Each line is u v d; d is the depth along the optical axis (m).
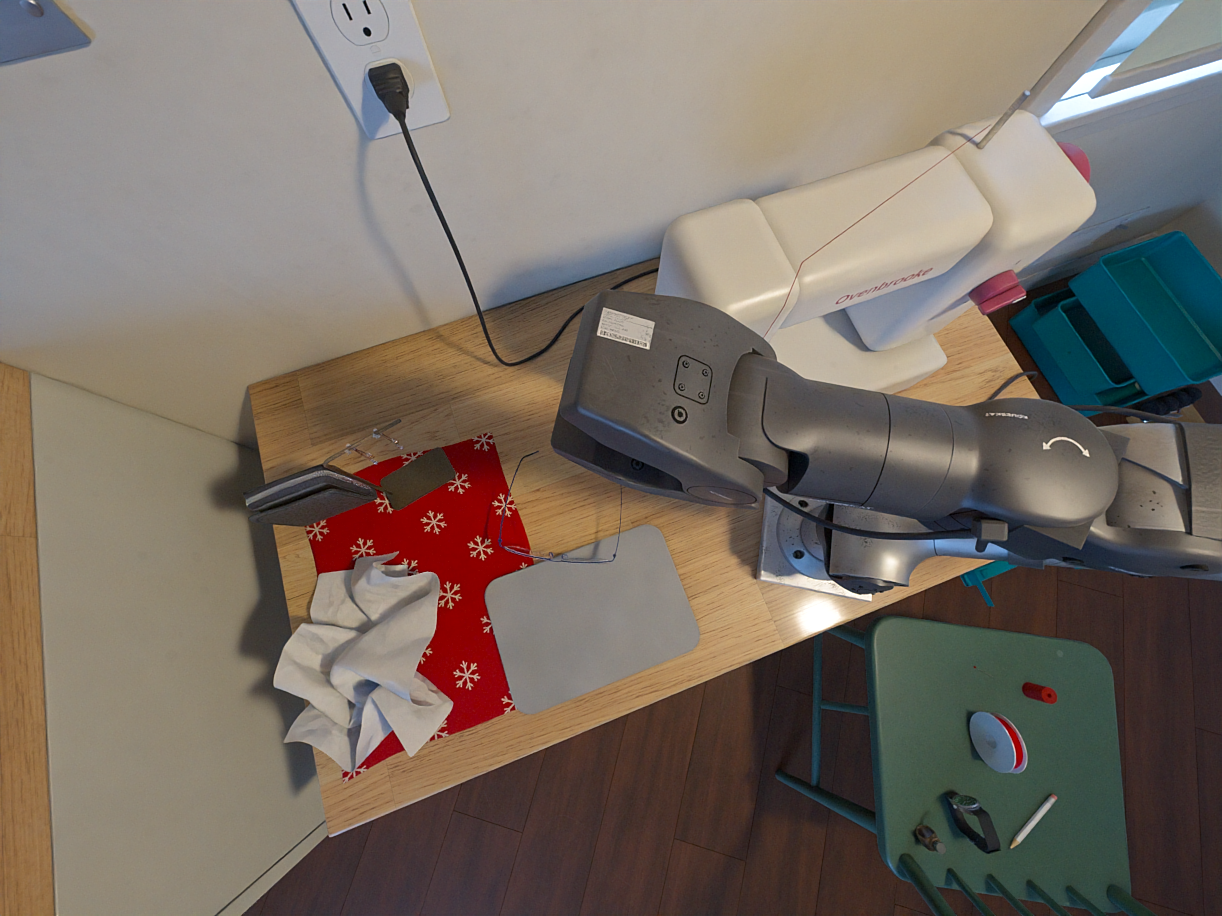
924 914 1.048
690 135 0.465
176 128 0.310
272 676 0.601
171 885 0.409
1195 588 1.245
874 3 0.404
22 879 0.323
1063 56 0.543
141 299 0.417
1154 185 1.053
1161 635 1.212
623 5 0.336
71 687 0.389
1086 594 1.237
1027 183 0.332
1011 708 0.752
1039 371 1.409
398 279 0.505
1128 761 1.134
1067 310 1.347
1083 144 0.763
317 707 0.431
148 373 0.502
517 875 1.058
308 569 0.517
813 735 0.985
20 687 0.357
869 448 0.209
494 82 0.354
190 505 0.570
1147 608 1.230
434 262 0.500
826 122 0.514
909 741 0.738
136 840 0.396
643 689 0.489
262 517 0.442
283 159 0.351
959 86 0.535
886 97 0.511
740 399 0.213
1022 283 1.391
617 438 0.192
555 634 0.497
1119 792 0.722
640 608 0.506
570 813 1.091
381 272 0.487
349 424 0.562
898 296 0.430
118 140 0.305
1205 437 0.206
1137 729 1.153
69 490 0.441
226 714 0.519
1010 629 1.212
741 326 0.216
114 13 0.252
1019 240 0.332
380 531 0.528
